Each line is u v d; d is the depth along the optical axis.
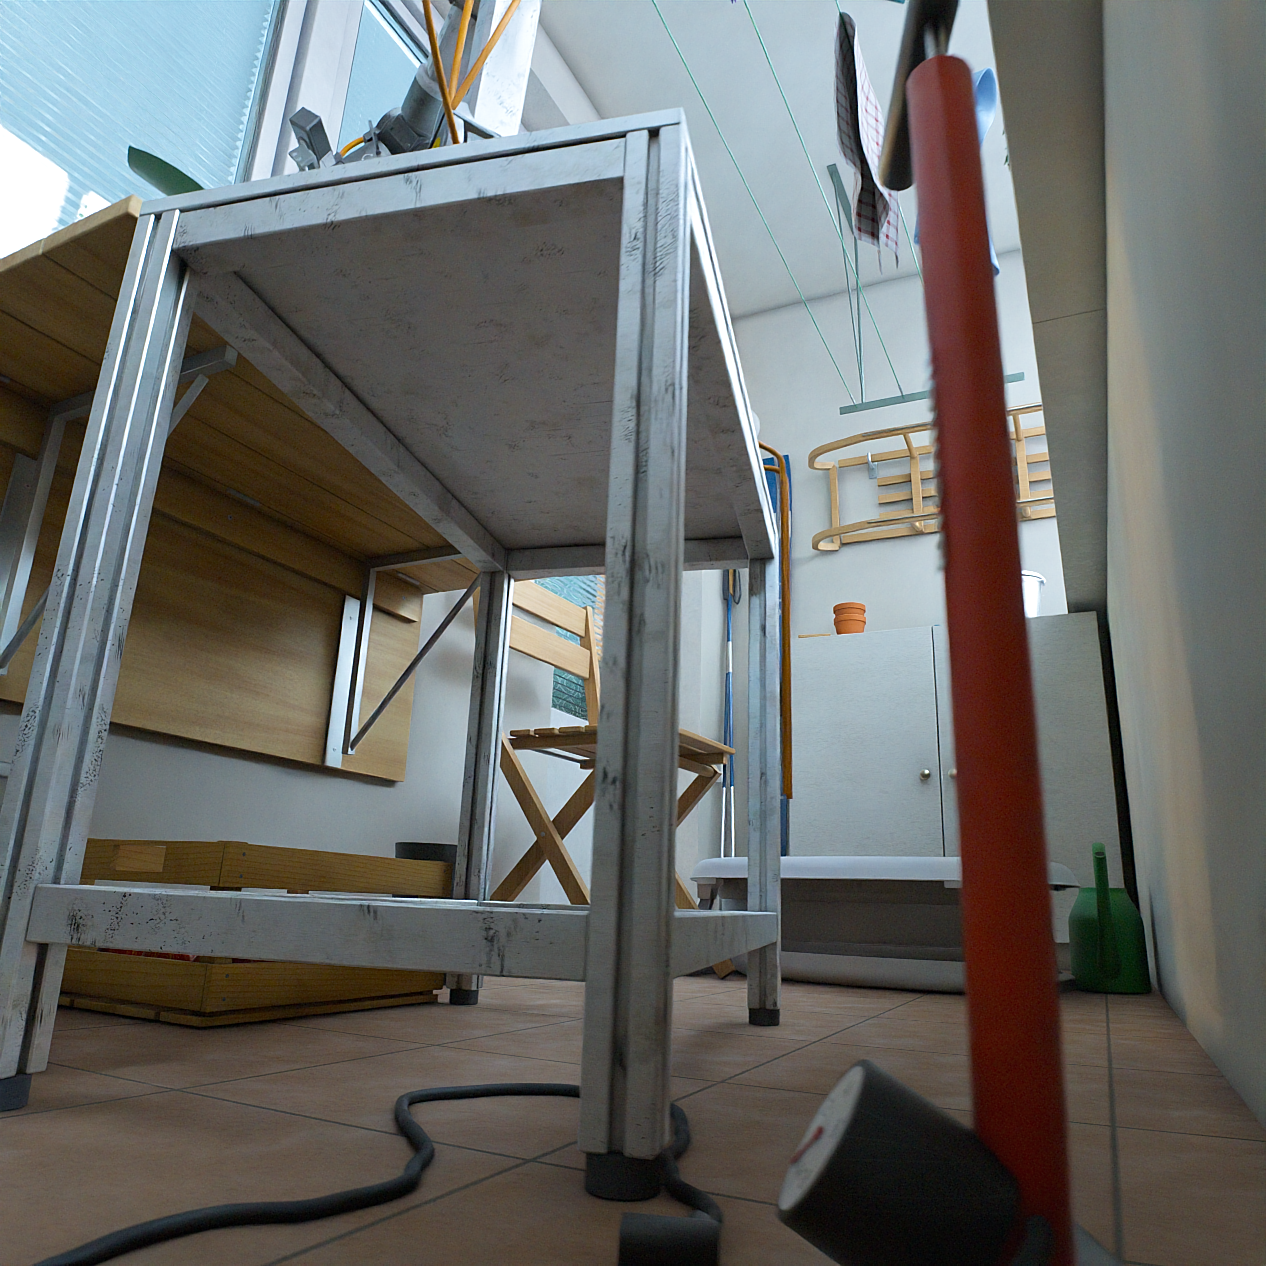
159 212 0.738
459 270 0.798
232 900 0.548
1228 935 0.754
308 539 1.578
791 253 3.519
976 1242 0.297
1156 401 0.890
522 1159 0.519
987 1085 0.330
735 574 3.586
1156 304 0.803
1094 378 1.598
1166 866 1.371
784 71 2.737
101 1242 0.344
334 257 0.786
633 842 0.508
